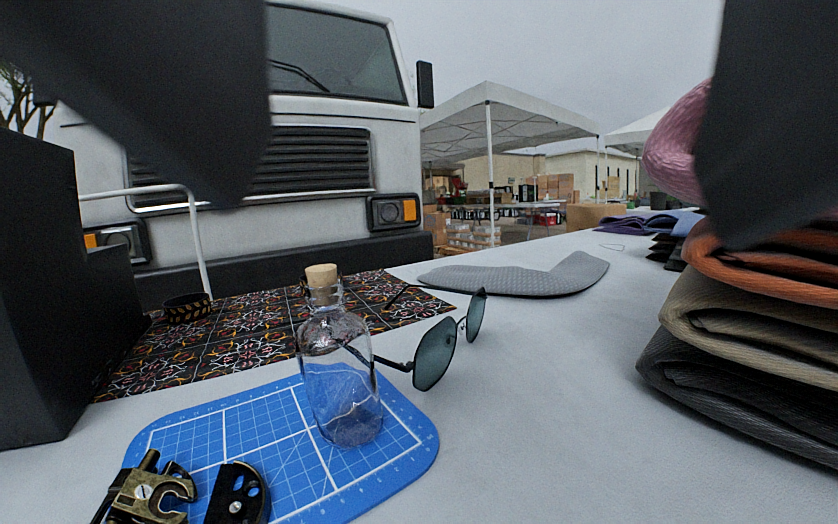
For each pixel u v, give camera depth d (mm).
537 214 8418
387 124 1610
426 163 9424
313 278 118
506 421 148
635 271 422
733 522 61
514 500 98
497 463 120
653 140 117
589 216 1987
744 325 104
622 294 328
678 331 126
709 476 85
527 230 6734
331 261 1485
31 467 63
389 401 168
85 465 81
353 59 2219
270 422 143
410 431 142
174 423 128
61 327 115
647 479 94
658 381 141
